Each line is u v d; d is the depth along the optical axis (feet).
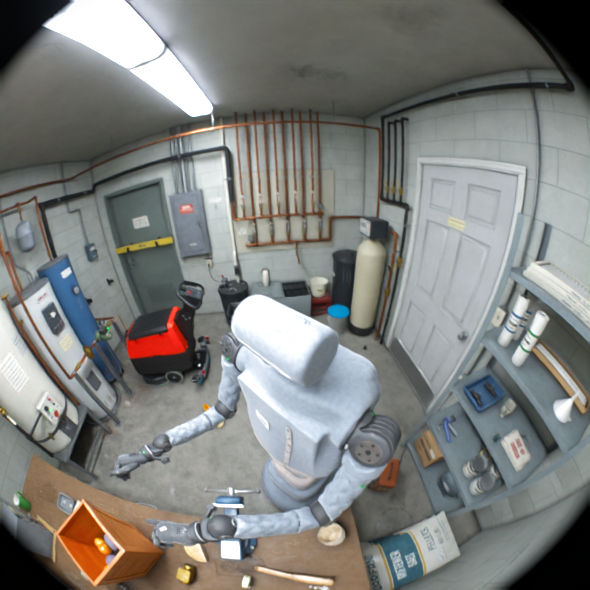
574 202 0.919
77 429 3.273
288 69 3.112
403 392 6.062
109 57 1.055
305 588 0.791
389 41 1.609
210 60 2.325
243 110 5.791
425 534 1.721
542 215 1.648
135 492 3.208
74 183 5.201
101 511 0.900
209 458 4.553
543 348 1.722
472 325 3.716
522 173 1.768
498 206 2.615
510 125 1.561
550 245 1.612
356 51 2.168
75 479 1.414
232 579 0.869
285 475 2.793
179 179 7.115
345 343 8.366
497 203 2.620
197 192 7.312
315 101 5.258
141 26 0.707
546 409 1.050
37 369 2.651
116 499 1.458
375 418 1.371
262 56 2.482
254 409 2.051
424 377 5.563
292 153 7.347
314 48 2.220
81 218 5.955
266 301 1.422
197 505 3.331
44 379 2.798
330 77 3.469
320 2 0.924
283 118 6.557
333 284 9.486
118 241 8.162
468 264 3.731
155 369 6.236
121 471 1.238
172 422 5.426
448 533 1.552
